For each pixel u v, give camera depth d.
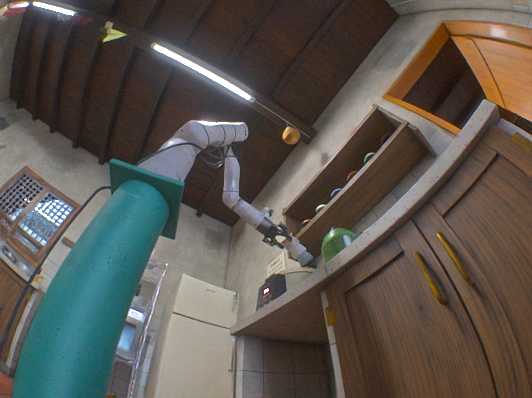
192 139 0.532
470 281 0.197
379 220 0.426
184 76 2.126
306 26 1.853
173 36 1.843
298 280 0.811
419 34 1.264
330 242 0.741
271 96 2.201
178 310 1.358
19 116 1.769
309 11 1.751
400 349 0.255
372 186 1.036
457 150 0.305
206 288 1.650
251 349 0.686
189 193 3.051
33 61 1.527
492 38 0.638
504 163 0.217
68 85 1.935
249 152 2.713
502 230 0.193
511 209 0.187
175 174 0.392
